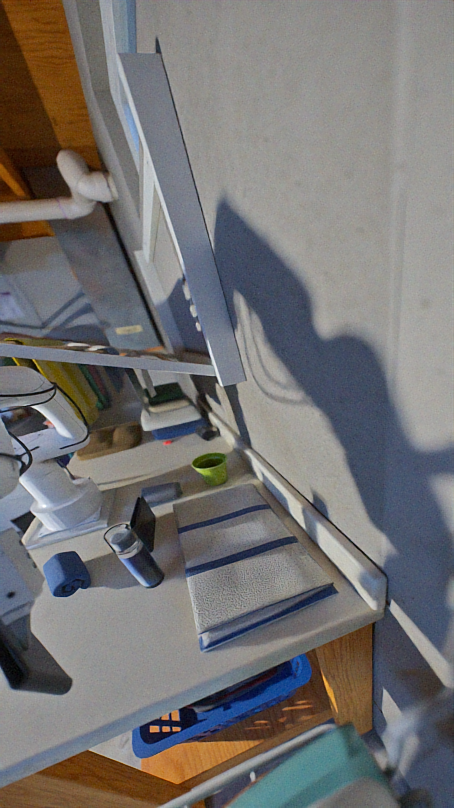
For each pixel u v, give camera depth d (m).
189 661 0.329
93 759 0.406
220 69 0.224
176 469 0.816
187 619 0.378
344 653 0.429
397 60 0.117
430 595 0.255
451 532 0.200
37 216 1.321
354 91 0.138
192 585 0.407
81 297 1.988
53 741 0.281
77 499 0.606
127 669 0.332
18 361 0.606
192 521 0.547
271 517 0.524
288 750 0.258
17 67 0.927
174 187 0.356
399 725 0.120
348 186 0.163
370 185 0.150
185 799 0.241
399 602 0.317
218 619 0.352
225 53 0.211
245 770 0.250
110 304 1.764
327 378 0.265
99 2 0.533
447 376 0.155
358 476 0.286
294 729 0.660
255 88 0.198
